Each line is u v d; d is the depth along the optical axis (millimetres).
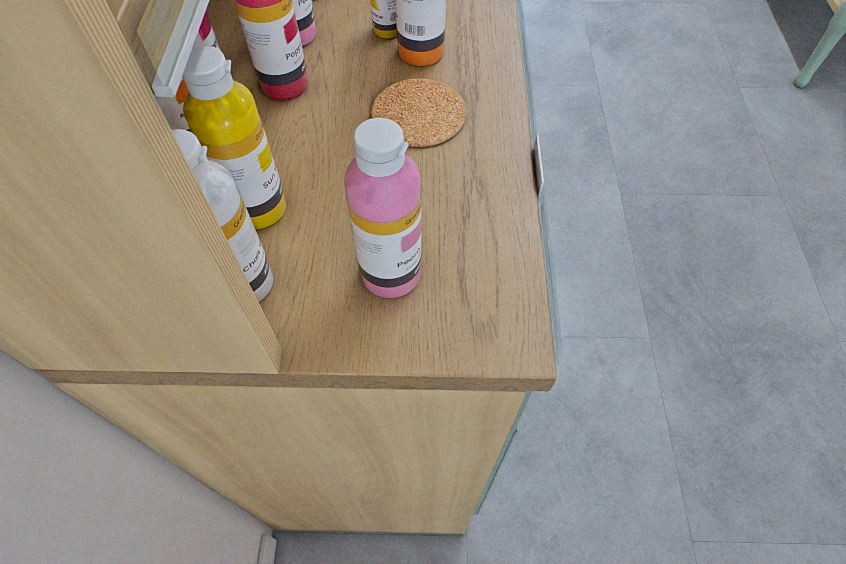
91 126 227
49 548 481
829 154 1730
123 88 216
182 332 387
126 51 218
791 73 1920
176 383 471
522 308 478
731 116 1815
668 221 1600
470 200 538
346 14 687
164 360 429
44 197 266
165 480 693
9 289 341
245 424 563
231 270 337
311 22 644
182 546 745
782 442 1279
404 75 630
